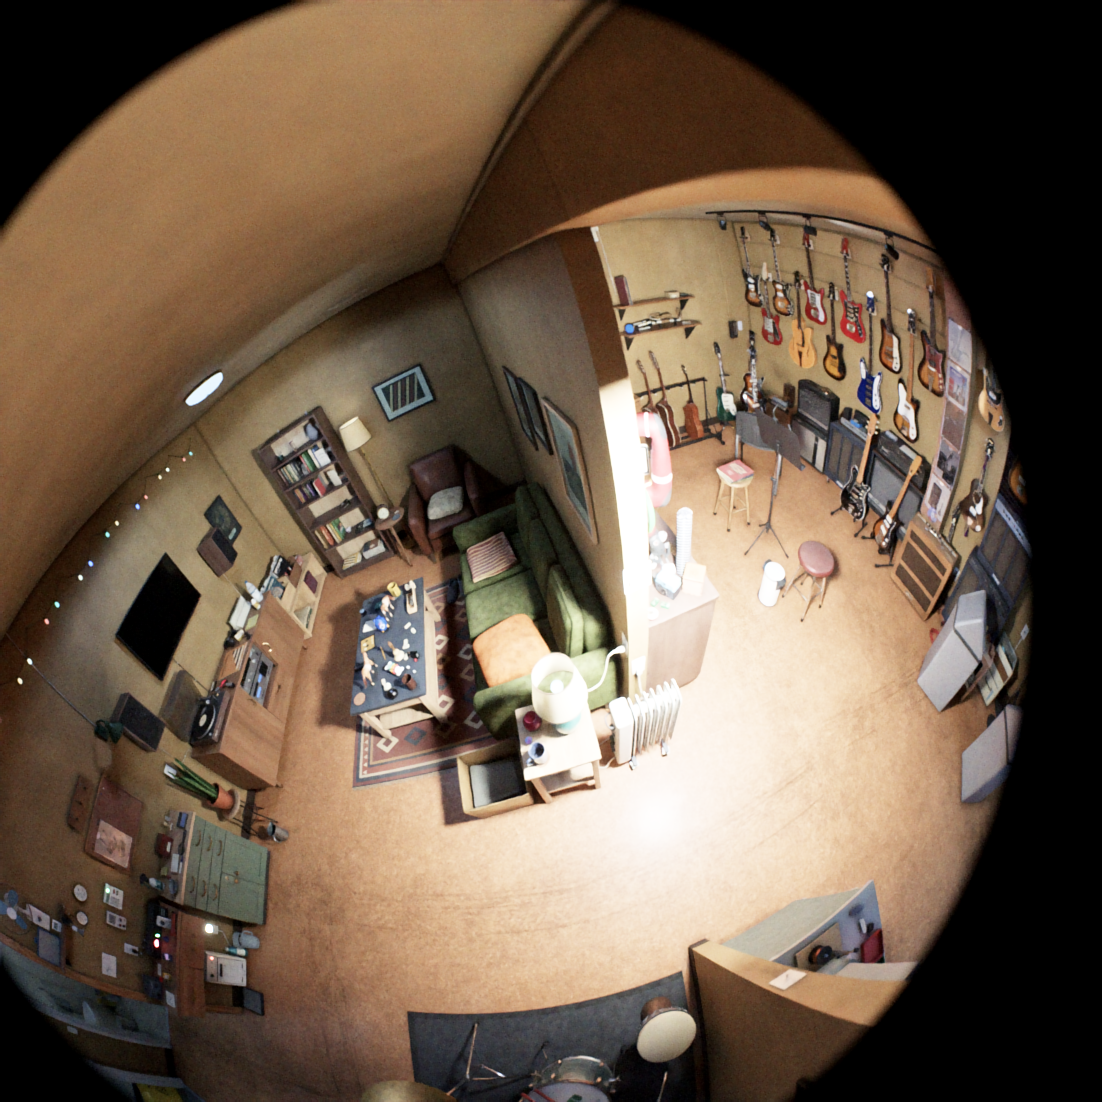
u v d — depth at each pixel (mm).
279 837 2349
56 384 273
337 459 3576
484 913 1669
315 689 3449
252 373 3061
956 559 700
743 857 1260
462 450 3978
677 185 180
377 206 625
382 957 1602
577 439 1263
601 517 1377
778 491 2695
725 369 3304
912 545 1180
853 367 1546
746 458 3173
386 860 2090
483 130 341
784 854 1121
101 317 261
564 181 357
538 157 359
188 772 1965
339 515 4004
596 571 1853
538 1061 888
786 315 2067
